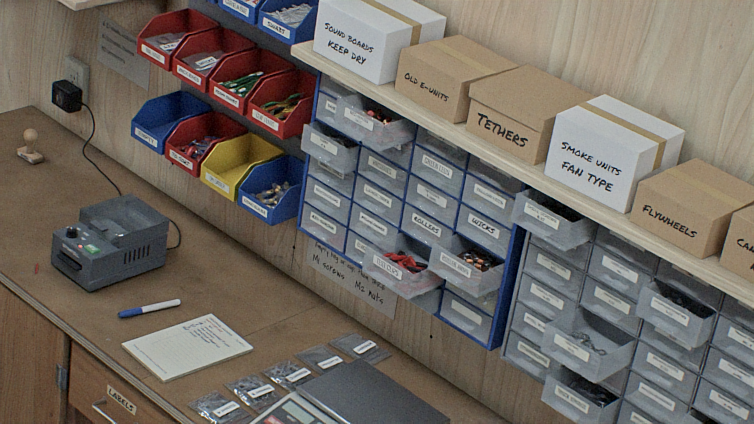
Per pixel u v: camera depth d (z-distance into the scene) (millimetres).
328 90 2965
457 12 2873
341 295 3303
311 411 2880
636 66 2628
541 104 2623
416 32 2820
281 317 3254
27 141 3650
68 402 3250
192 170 3304
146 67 3562
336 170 2990
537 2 2738
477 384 3089
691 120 2580
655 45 2591
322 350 3167
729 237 2387
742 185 2504
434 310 2910
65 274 3278
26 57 3894
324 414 2877
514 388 3022
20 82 3942
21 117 3861
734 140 2533
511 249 2730
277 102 3142
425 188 2837
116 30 3604
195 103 3452
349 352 3174
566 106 2631
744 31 2468
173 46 3313
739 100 2507
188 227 3516
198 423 2905
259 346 3151
